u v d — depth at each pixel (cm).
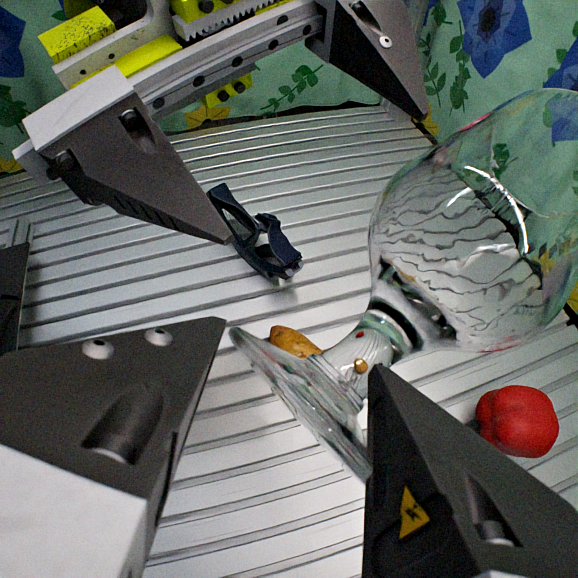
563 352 44.7
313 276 50.7
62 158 11.8
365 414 39.9
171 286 49.8
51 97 57.0
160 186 12.5
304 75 71.3
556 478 34.6
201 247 54.9
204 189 61.0
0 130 58.8
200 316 47.1
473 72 53.6
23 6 45.7
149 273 51.1
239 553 31.6
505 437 31.7
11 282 45.7
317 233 55.3
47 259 52.6
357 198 61.0
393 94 15.4
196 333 8.6
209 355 7.7
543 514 5.3
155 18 13.5
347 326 46.3
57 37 13.0
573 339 44.5
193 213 12.7
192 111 69.1
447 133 64.9
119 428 5.1
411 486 6.2
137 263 52.1
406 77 14.5
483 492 5.6
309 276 50.7
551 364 42.5
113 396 5.3
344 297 50.2
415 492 6.0
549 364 42.6
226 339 45.3
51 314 47.0
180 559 31.2
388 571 5.8
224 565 30.9
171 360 7.0
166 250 53.4
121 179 12.2
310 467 36.6
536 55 42.9
